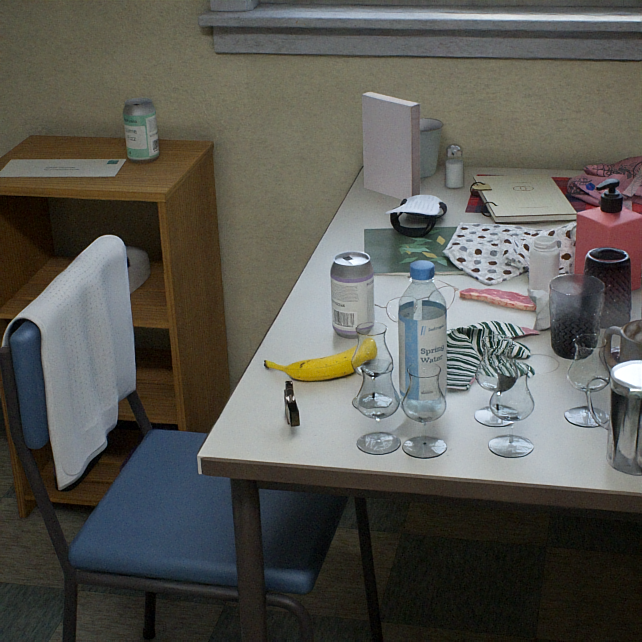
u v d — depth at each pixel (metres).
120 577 2.074
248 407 1.898
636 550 2.836
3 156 2.847
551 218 2.484
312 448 1.791
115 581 2.072
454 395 1.909
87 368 2.115
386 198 2.638
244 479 1.825
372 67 2.781
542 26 2.620
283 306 2.200
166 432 2.390
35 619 2.698
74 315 2.073
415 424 1.839
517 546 2.863
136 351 3.129
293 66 2.816
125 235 3.066
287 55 2.809
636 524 2.921
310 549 2.053
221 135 2.915
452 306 2.177
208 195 2.894
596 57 2.664
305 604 2.709
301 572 2.003
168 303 2.719
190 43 2.842
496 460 1.747
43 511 2.053
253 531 1.863
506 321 2.120
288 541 2.074
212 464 1.781
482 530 2.921
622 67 2.675
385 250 2.386
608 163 2.762
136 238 3.064
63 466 2.060
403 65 2.766
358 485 1.746
